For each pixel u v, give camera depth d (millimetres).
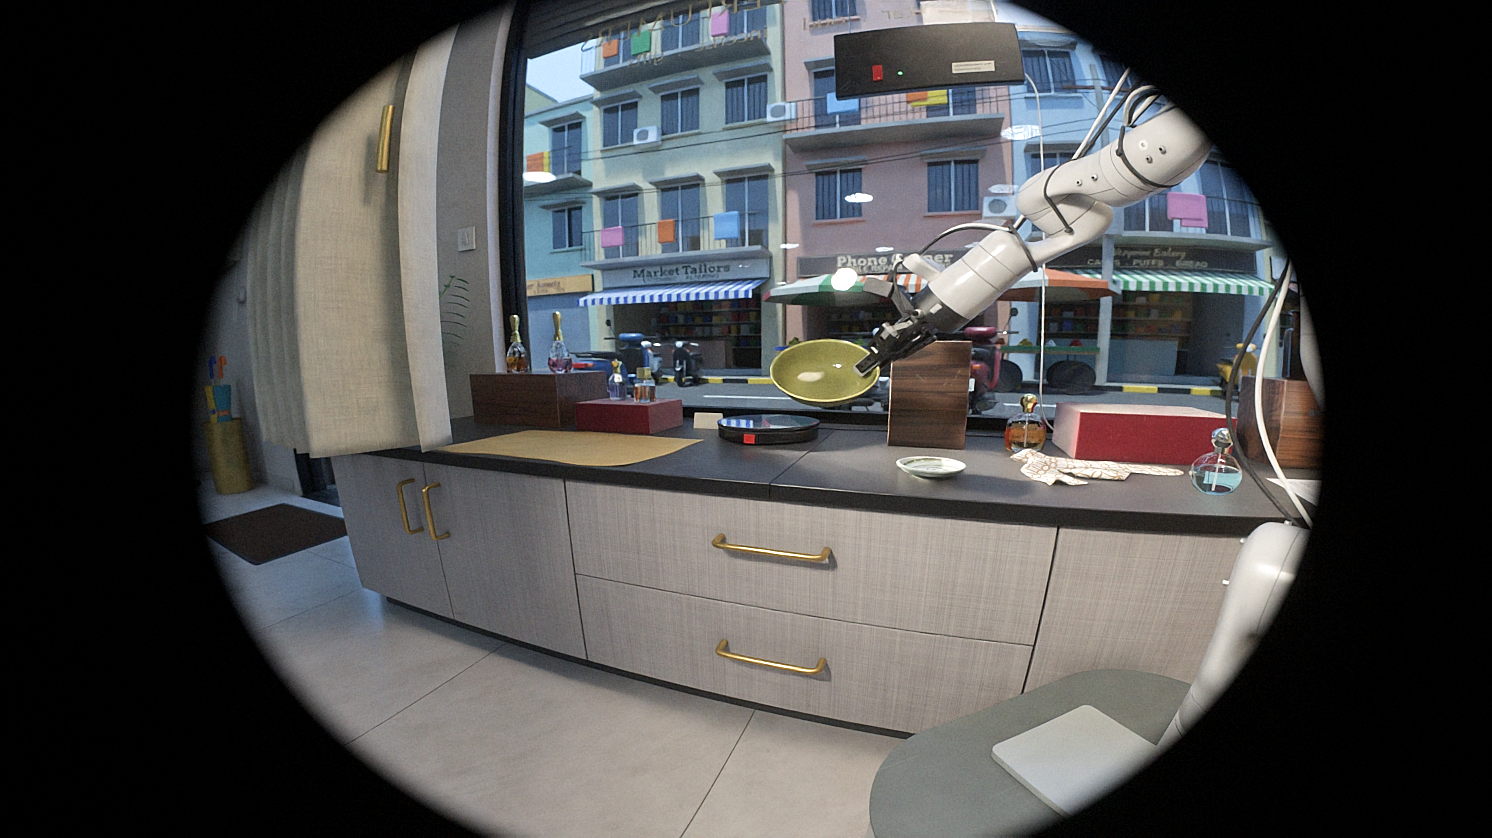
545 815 590
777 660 745
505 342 1553
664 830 582
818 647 716
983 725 479
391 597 1085
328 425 733
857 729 790
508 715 810
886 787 403
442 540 962
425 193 773
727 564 739
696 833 578
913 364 899
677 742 766
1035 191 464
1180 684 498
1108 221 463
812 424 984
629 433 1103
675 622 796
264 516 1782
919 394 906
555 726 791
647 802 634
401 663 937
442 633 1069
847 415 1230
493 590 938
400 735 719
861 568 668
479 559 932
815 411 1256
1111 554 557
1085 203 455
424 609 1043
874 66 991
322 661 898
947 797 384
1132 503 556
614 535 801
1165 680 513
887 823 360
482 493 889
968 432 1099
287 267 703
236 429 2095
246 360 2156
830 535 674
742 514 714
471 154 1412
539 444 972
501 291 1520
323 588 1237
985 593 618
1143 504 551
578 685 912
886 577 659
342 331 731
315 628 1026
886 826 356
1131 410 803
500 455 866
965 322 580
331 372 727
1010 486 647
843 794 651
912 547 639
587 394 1287
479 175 1415
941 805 375
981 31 903
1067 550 574
